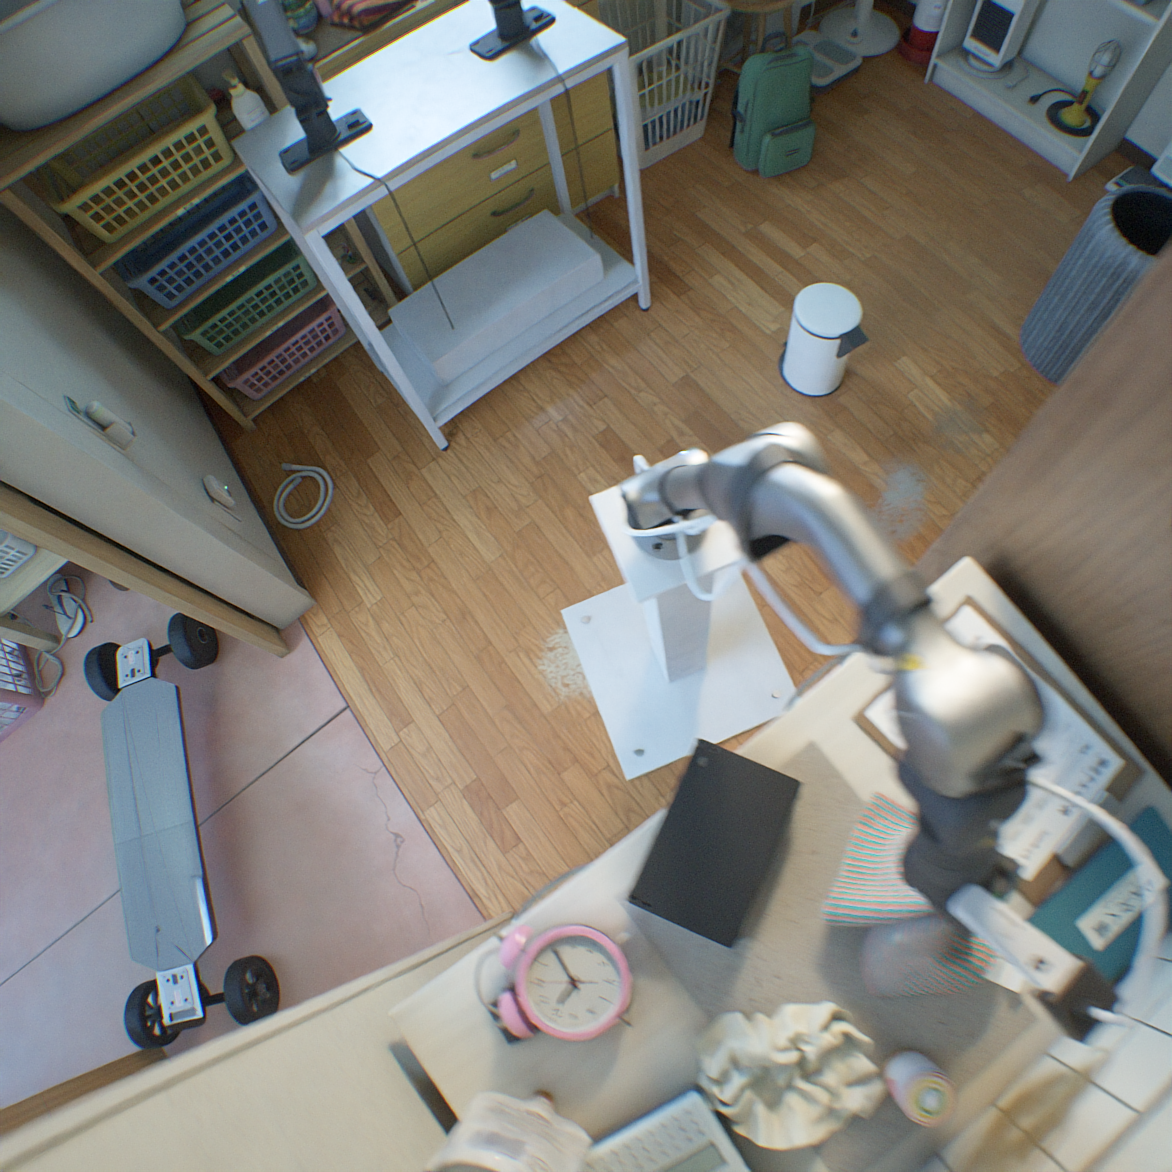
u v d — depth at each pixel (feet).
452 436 6.307
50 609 5.997
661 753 5.299
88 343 4.373
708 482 1.645
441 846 5.278
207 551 4.551
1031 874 2.316
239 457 6.501
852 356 6.193
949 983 2.089
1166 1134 1.539
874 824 2.429
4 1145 1.086
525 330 5.976
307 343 6.589
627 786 5.293
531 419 6.279
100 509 3.647
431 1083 2.518
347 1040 2.261
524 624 5.729
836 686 2.598
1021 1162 1.766
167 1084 1.490
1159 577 1.994
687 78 6.740
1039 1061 2.122
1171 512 1.804
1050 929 2.220
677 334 6.413
